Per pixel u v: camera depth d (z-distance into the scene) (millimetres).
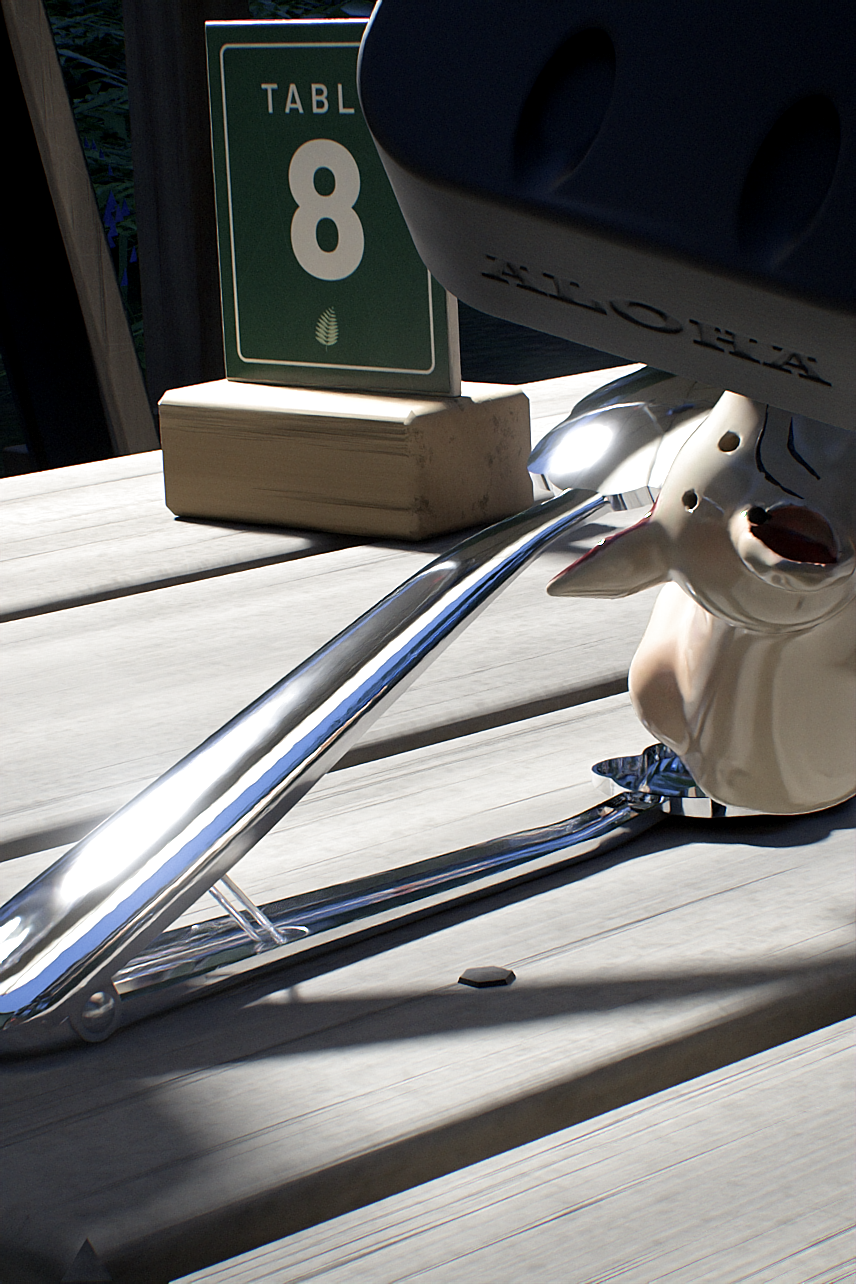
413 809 542
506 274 244
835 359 234
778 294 226
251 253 800
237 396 788
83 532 794
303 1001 450
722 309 233
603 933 473
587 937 472
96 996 435
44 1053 433
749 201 229
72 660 661
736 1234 367
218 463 792
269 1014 445
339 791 555
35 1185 389
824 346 232
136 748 590
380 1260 364
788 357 238
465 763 569
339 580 727
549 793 548
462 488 768
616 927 476
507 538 491
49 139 2126
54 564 757
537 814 536
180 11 3262
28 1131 407
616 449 508
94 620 697
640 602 690
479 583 483
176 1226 380
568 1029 434
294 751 459
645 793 523
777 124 231
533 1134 414
